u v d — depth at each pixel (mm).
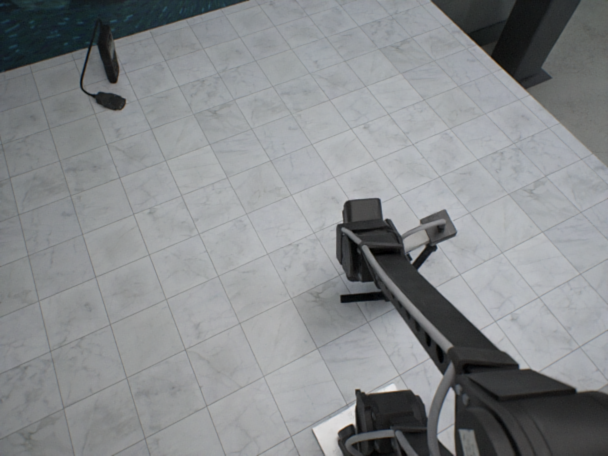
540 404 226
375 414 548
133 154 1031
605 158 1972
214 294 862
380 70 1182
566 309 855
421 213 960
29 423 745
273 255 905
